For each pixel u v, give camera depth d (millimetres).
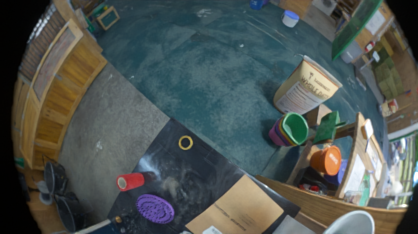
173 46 1607
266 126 1332
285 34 1758
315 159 922
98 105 1375
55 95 782
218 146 1276
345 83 1566
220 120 1340
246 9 1940
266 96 1419
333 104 1433
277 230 328
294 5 1801
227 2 2015
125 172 1174
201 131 1309
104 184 1110
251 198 369
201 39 1641
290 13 1669
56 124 953
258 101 1401
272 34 1729
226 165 401
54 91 735
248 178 386
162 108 1366
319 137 849
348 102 1462
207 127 1321
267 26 1789
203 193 376
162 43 1632
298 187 841
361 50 1171
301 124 995
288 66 1553
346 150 1259
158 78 1465
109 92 1425
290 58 1597
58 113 939
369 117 1417
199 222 345
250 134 1309
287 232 288
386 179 271
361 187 355
